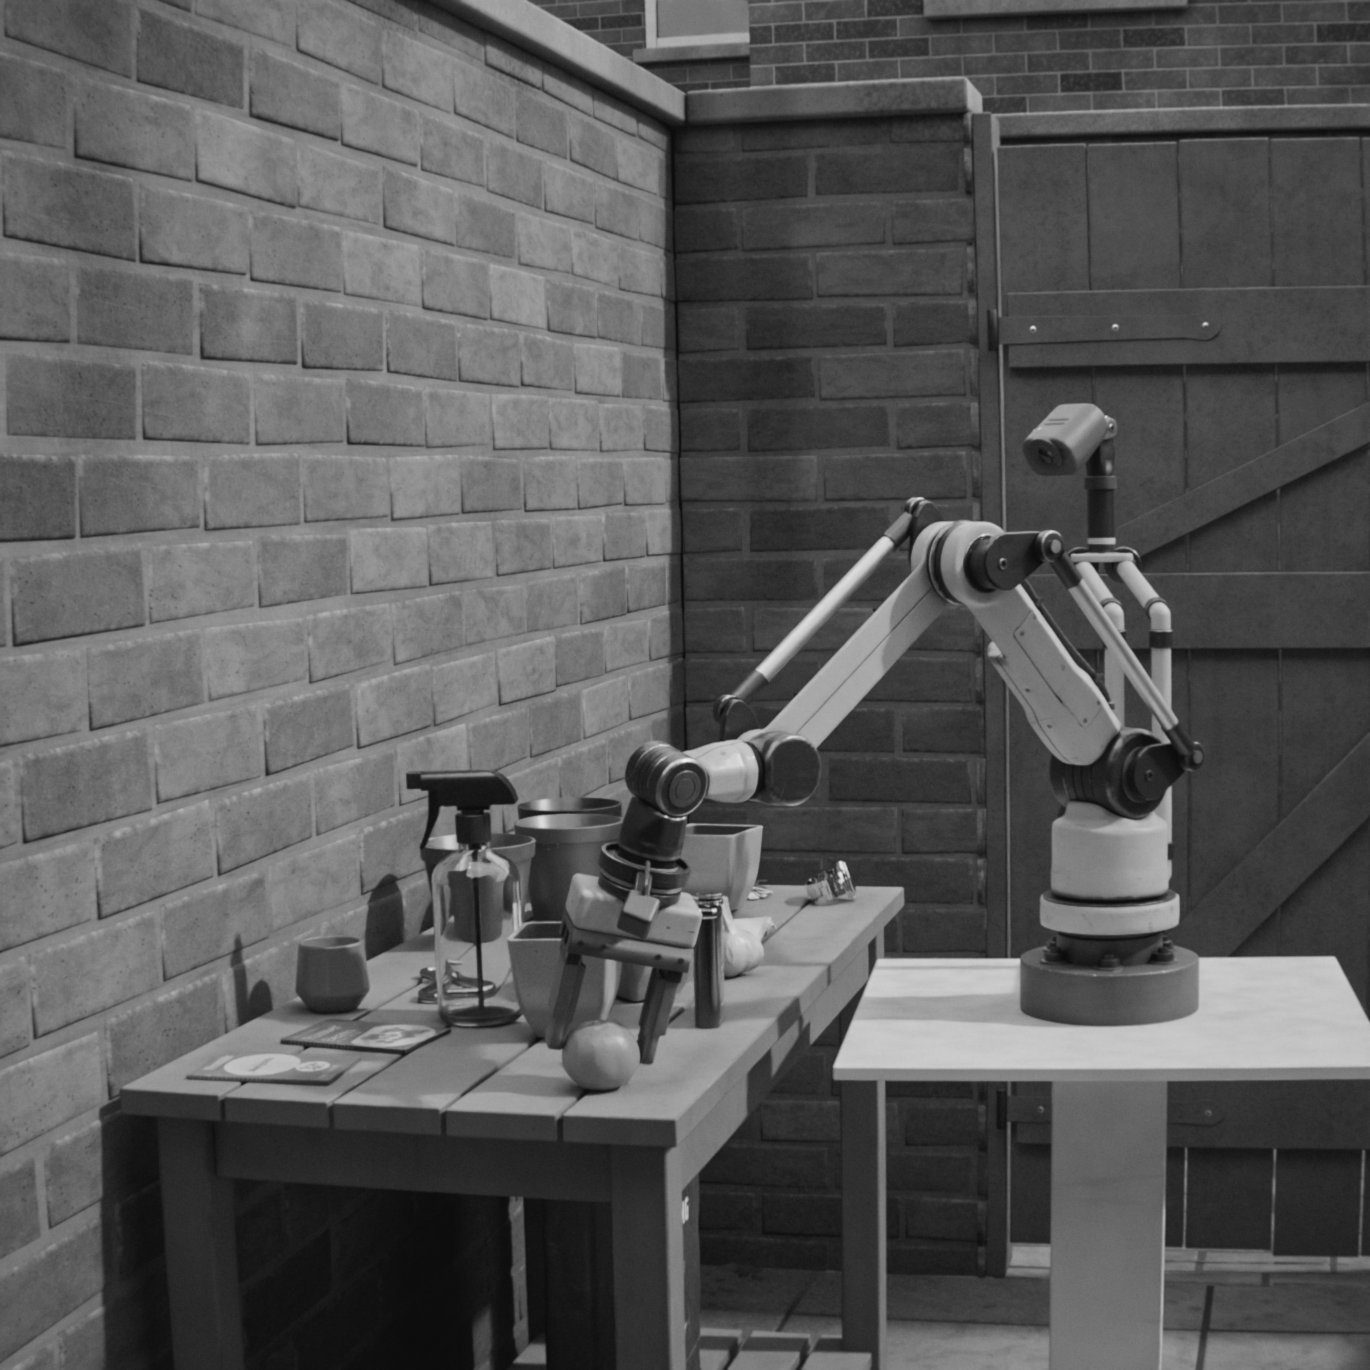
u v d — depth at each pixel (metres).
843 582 2.010
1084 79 8.381
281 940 2.268
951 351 3.595
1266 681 3.524
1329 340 3.442
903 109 3.558
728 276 3.666
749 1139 3.766
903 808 3.668
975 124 3.562
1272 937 3.549
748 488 3.685
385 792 2.527
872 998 2.216
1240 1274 3.641
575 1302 2.493
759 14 8.638
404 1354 2.553
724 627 3.710
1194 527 3.513
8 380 1.778
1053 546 1.994
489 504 2.848
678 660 3.699
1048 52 8.403
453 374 2.727
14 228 1.778
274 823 2.248
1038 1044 2.014
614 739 3.353
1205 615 3.517
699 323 3.683
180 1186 1.939
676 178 3.673
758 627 3.697
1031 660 2.039
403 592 2.584
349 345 2.427
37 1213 1.806
